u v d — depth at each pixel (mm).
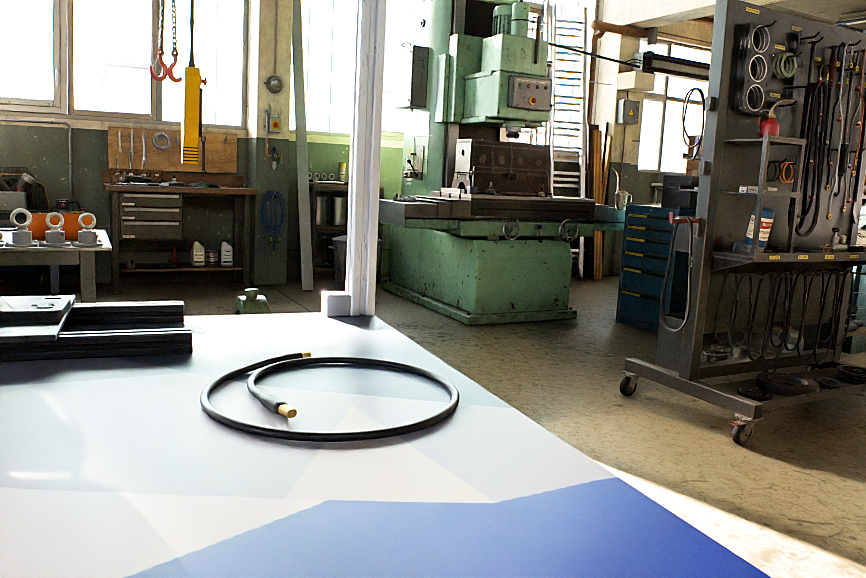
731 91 3062
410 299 5953
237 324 767
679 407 3431
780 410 3449
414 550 323
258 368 596
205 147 6253
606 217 5478
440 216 4827
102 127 5857
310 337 725
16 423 447
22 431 435
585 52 7140
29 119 5596
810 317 3586
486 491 389
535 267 5322
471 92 5464
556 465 429
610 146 7945
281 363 603
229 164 6374
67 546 308
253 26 6148
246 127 6469
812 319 3668
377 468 412
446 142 5732
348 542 327
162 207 5626
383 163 7080
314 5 6603
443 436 468
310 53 6662
